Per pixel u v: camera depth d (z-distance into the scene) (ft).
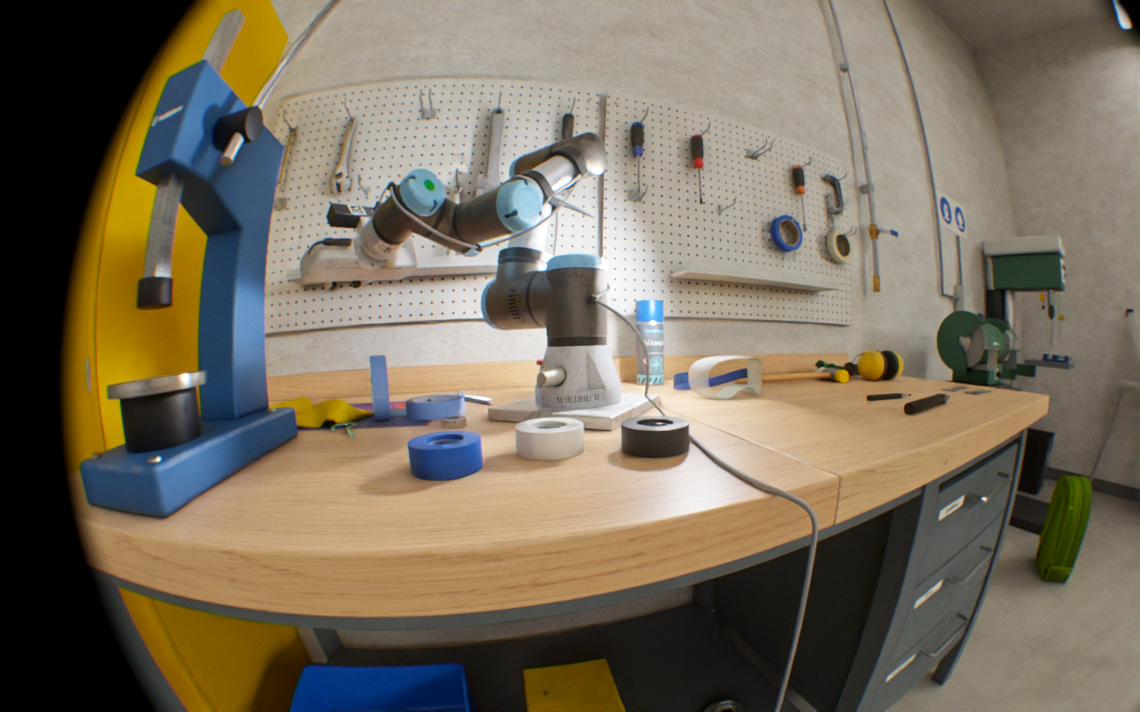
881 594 1.633
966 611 2.257
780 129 3.684
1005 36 4.950
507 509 0.790
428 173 1.327
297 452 1.025
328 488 0.779
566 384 1.690
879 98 4.391
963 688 2.341
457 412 1.768
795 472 1.013
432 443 1.020
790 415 1.778
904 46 4.743
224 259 0.823
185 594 0.326
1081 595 2.701
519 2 2.434
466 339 2.763
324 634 2.103
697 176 3.281
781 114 3.674
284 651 1.861
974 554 2.032
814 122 3.877
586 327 1.730
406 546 0.587
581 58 2.778
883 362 3.040
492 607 0.638
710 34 3.227
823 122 3.936
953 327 3.991
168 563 0.308
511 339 2.901
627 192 3.051
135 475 0.312
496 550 0.635
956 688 2.381
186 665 0.656
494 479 0.965
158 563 0.289
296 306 2.104
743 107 3.475
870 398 2.118
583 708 1.745
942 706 2.236
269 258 1.938
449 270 2.445
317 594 0.492
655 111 3.049
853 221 4.233
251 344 1.008
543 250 2.002
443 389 2.671
